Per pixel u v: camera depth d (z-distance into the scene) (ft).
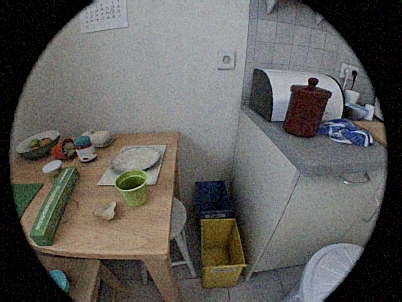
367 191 1.782
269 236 2.090
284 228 2.014
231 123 3.219
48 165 1.844
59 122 2.948
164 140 2.828
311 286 1.551
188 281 3.080
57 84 2.564
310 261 1.824
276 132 1.824
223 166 3.792
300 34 2.363
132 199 1.523
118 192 1.779
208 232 3.292
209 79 2.751
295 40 2.418
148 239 1.322
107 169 2.102
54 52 2.262
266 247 2.270
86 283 1.747
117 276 3.104
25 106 2.616
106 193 1.763
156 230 1.395
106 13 2.068
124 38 2.314
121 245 1.268
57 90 2.621
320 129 1.826
